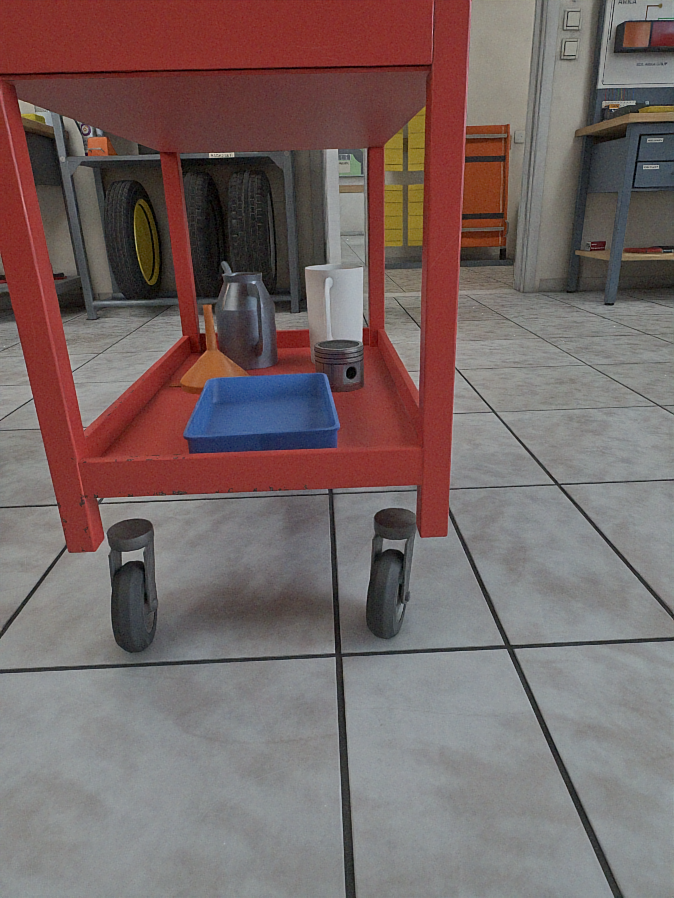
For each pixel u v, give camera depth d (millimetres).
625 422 1321
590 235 3193
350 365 894
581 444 1207
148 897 429
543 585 766
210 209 2905
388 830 470
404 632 688
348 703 592
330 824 476
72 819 486
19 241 505
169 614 730
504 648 662
